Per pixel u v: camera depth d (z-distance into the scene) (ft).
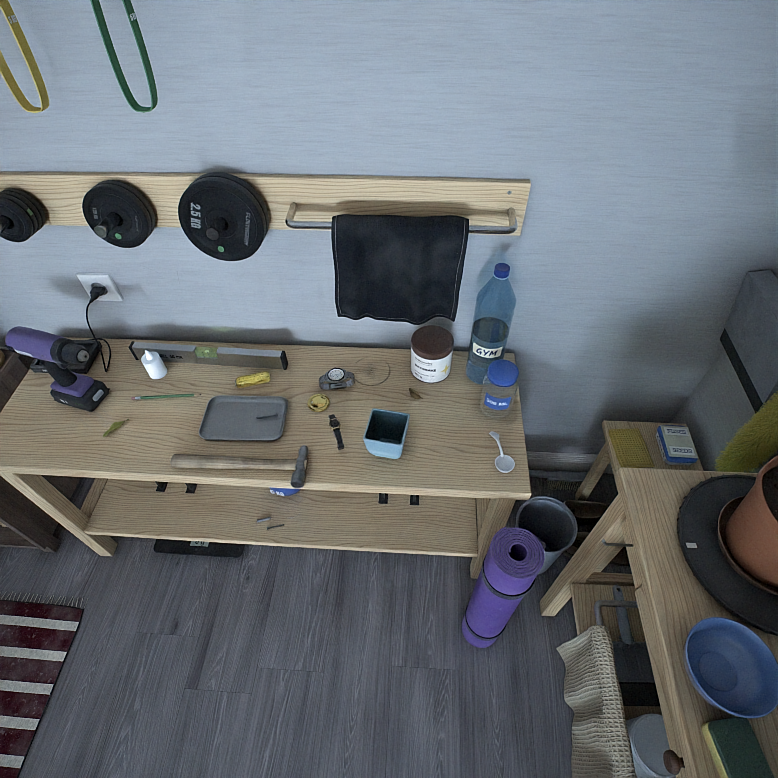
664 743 3.058
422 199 3.332
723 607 2.442
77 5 2.627
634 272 3.754
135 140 3.192
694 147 3.015
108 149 3.248
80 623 4.923
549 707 4.441
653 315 4.068
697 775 2.063
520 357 4.550
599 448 5.621
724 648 2.334
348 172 3.282
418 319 3.731
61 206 3.529
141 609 5.007
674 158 3.075
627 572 5.193
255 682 4.592
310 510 4.969
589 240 3.566
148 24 2.683
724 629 2.333
